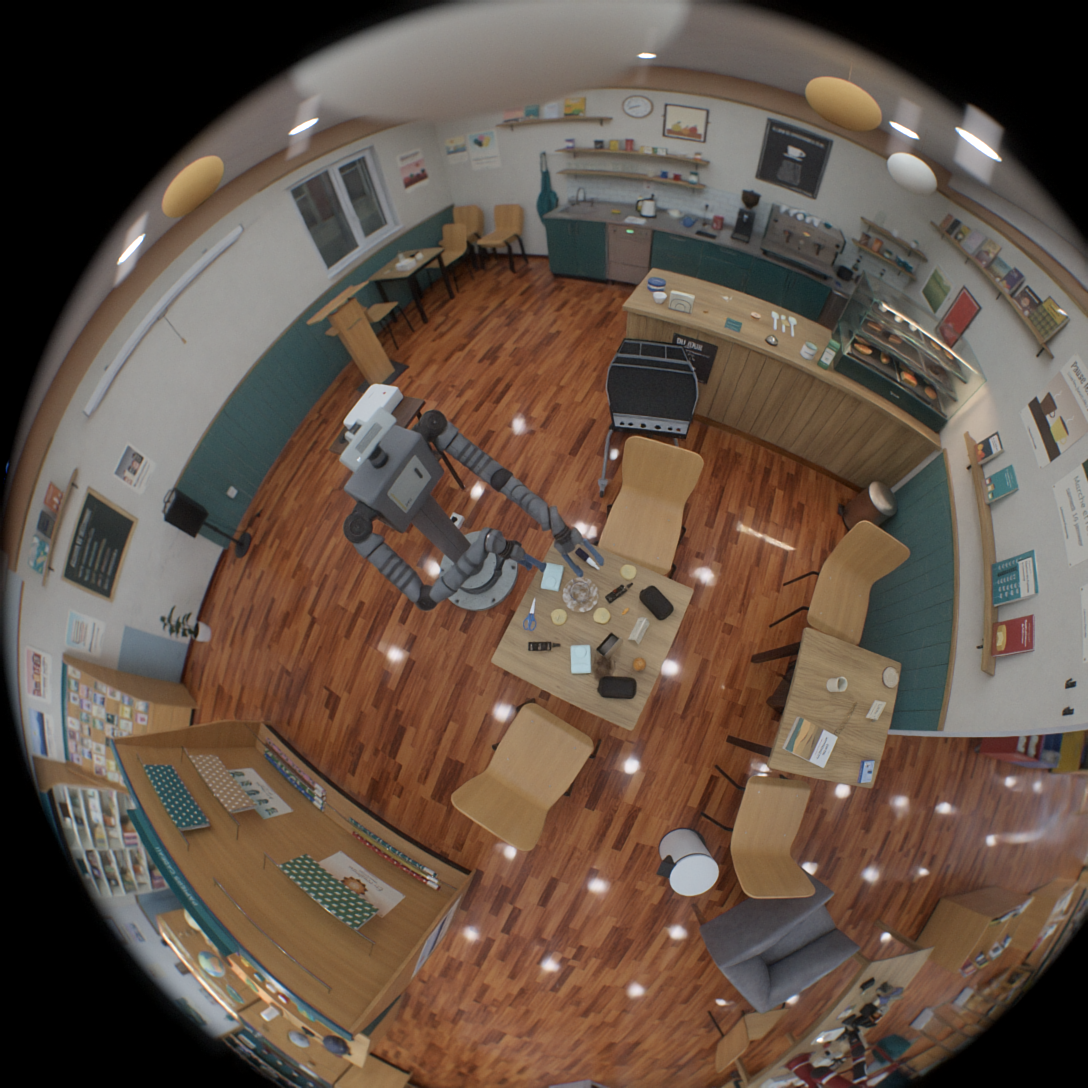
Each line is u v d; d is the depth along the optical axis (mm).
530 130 1791
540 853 1866
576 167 2261
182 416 1506
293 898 890
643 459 1808
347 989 557
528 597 1576
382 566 1190
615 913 1724
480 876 1804
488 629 2283
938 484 1656
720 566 2382
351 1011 445
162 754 930
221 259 997
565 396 2826
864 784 1280
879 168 986
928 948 787
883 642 1904
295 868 1015
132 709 1223
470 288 3474
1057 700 504
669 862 1517
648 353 2032
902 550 1553
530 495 1338
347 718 2101
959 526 1409
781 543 2426
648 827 1912
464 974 1508
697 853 1521
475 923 1681
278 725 2058
